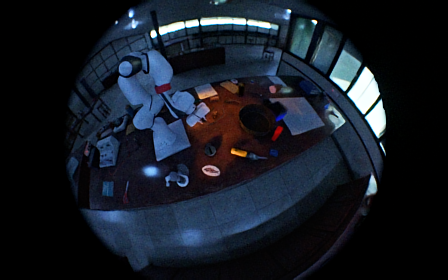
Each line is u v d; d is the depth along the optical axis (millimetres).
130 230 961
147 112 515
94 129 2212
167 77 418
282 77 1444
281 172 1554
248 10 2912
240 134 878
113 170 689
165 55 3382
